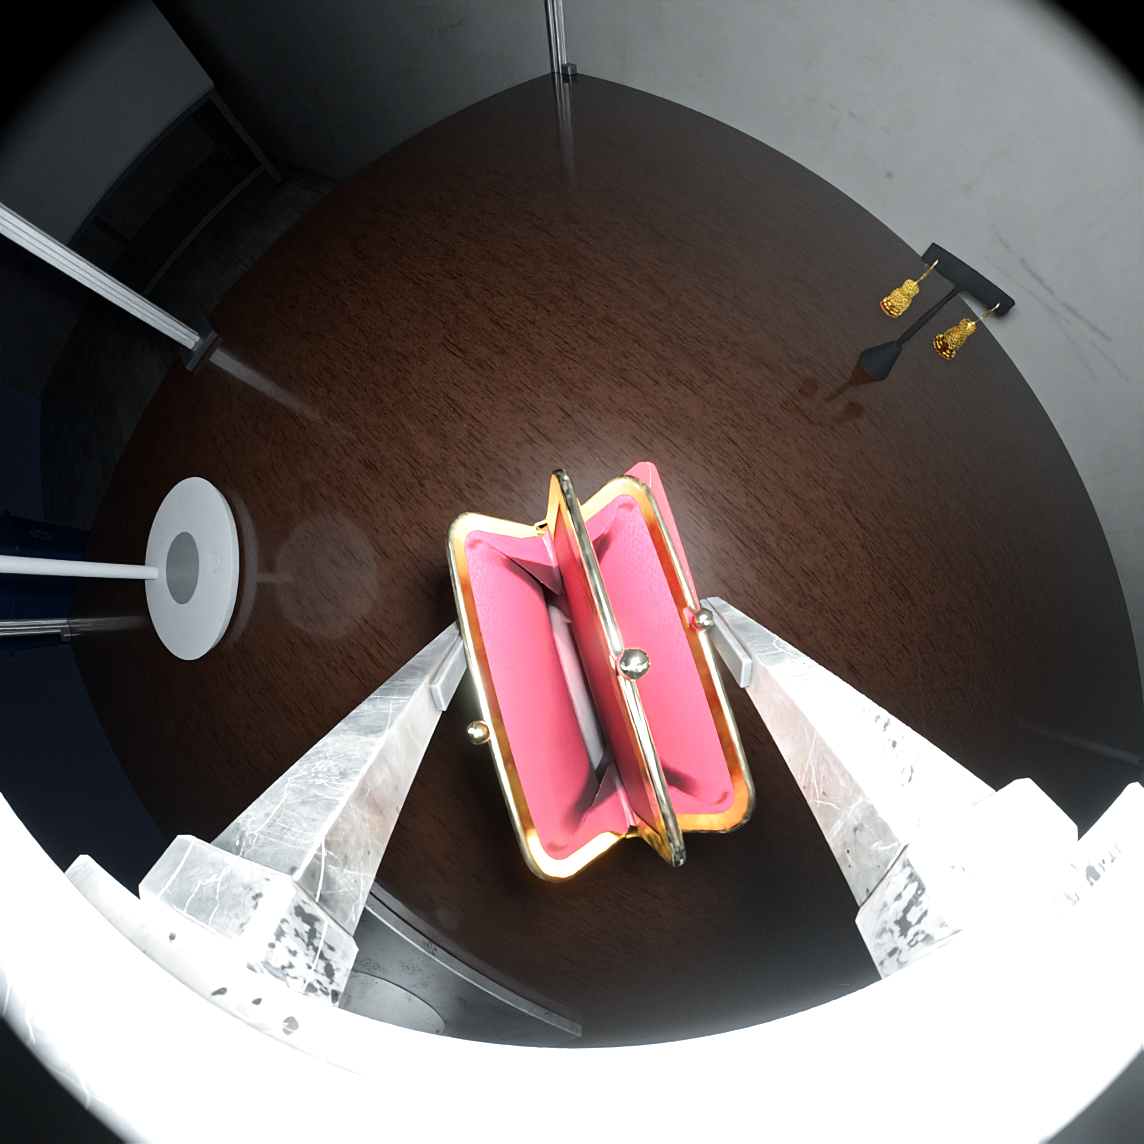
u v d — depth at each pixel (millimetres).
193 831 274
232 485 291
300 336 297
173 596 271
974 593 265
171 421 301
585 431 282
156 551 275
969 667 261
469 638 88
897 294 190
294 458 289
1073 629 255
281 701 279
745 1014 245
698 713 89
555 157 301
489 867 267
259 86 542
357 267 299
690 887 261
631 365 284
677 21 195
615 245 291
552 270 291
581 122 306
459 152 307
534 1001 255
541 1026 236
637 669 71
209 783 277
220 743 278
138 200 1142
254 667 281
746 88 261
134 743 282
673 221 291
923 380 277
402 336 292
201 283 1262
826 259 286
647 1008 251
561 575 126
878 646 267
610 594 114
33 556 579
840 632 269
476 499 282
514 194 299
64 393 1330
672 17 190
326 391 292
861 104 189
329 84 525
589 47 291
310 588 282
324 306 298
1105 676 246
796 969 248
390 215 303
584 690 158
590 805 96
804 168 295
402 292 295
